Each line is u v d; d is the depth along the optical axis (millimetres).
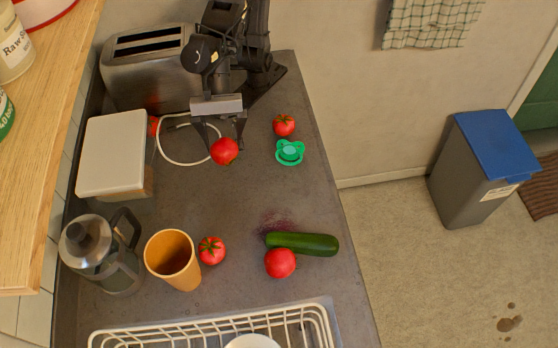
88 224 572
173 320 664
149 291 695
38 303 543
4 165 310
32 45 402
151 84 863
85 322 654
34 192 293
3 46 349
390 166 1806
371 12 1054
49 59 402
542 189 1838
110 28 944
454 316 1484
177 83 877
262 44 871
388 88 1342
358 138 1569
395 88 1348
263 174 854
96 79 961
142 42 852
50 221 639
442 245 1681
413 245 1687
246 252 744
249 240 759
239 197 819
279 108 974
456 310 1498
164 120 957
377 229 1740
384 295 1554
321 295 690
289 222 782
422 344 1423
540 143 2029
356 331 648
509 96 1497
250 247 750
